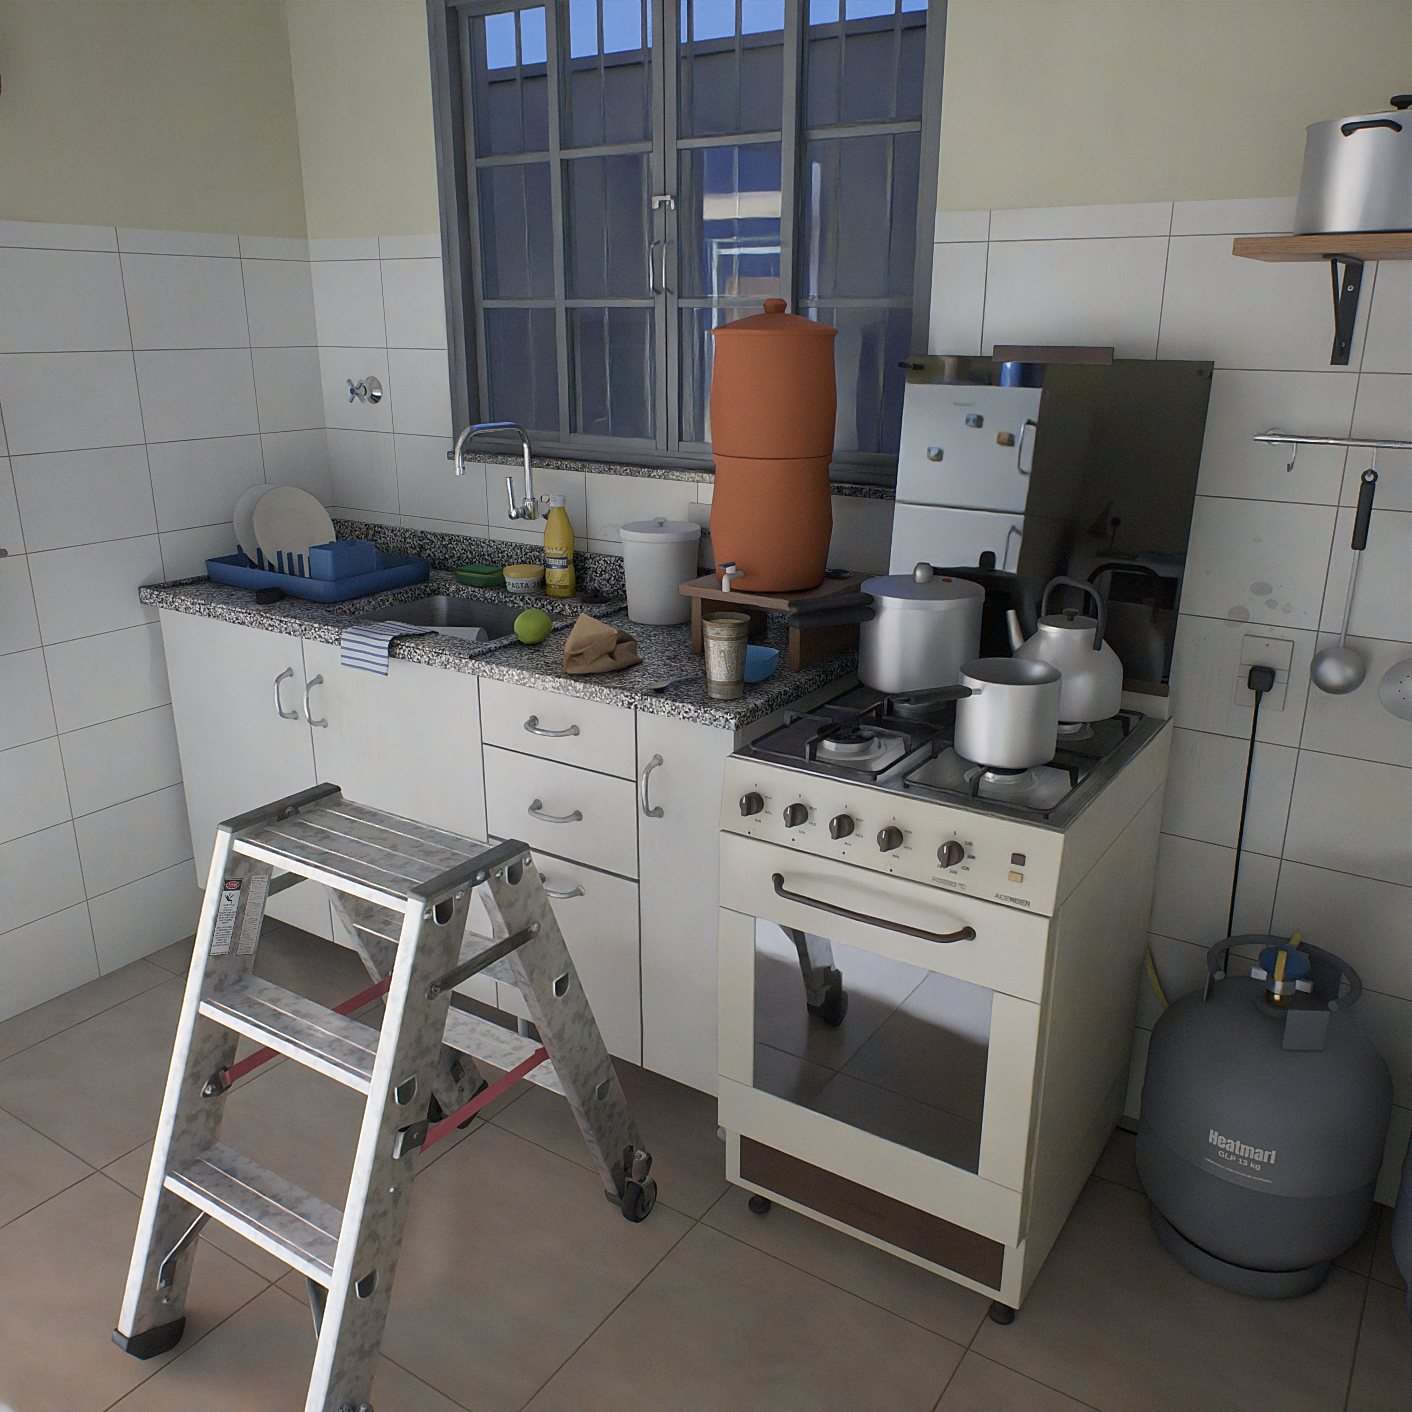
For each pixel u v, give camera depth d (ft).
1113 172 6.324
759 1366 5.852
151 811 9.376
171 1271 5.847
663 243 8.022
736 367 6.646
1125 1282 6.371
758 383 6.603
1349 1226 6.043
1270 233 5.999
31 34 7.718
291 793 8.719
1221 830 6.894
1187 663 6.758
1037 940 5.204
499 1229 6.721
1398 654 6.169
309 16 9.071
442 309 9.089
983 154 6.659
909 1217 6.108
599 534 8.820
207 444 9.241
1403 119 4.907
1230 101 5.953
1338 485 6.121
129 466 8.750
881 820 5.541
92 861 9.035
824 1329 6.067
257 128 9.146
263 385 9.561
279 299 9.550
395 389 9.572
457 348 9.203
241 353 9.351
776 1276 6.400
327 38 9.030
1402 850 6.397
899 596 6.335
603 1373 5.809
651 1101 7.820
